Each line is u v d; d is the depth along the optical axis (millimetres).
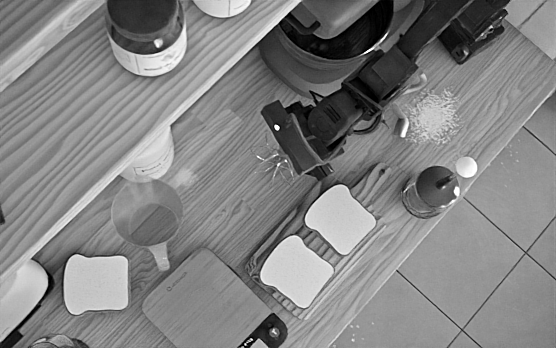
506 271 2295
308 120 1155
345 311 1300
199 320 1249
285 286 1272
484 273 2286
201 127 1349
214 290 1263
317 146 1226
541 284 2297
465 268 2283
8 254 736
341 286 1310
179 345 1235
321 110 1125
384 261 1329
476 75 1435
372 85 1133
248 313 1260
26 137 765
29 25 428
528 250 2320
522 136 2407
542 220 2347
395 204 1356
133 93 789
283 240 1290
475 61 1441
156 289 1253
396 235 1342
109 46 798
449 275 2272
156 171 1263
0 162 757
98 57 794
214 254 1277
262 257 1292
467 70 1435
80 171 763
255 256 1291
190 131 1345
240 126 1358
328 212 1311
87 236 1281
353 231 1308
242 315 1258
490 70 1440
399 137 1387
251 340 1250
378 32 1300
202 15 819
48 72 784
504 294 2277
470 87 1427
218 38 814
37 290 1170
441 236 2298
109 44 799
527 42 1464
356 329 2202
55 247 1271
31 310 1211
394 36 1395
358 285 1314
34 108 773
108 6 697
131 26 695
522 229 2332
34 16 430
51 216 750
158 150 1159
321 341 1284
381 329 2210
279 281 1273
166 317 1244
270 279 1272
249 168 1341
